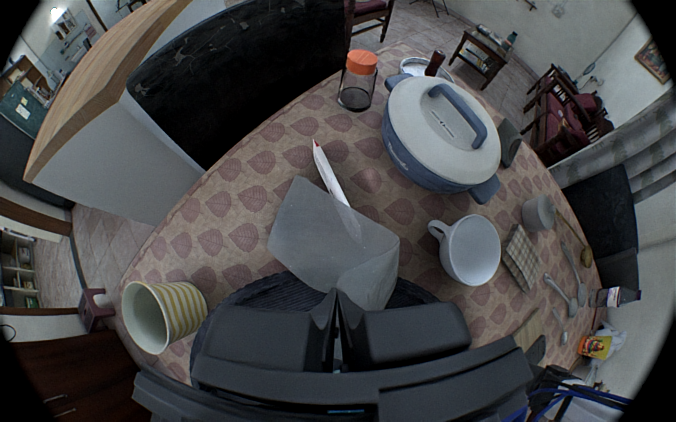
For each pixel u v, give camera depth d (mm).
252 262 255
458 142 230
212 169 288
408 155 237
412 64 375
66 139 135
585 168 479
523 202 307
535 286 258
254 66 265
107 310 672
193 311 192
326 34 300
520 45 1625
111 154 248
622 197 228
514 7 1190
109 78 130
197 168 431
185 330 167
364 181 296
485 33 1134
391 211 285
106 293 763
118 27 232
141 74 141
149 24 178
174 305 163
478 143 216
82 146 179
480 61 1386
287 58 294
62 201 717
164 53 149
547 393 86
